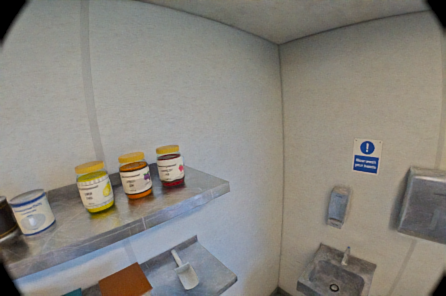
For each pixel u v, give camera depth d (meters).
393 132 0.698
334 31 0.791
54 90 0.381
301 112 1.067
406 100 0.624
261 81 0.982
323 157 1.016
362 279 0.808
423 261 0.618
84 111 0.446
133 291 0.396
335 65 0.842
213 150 0.800
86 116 0.452
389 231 0.765
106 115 0.492
